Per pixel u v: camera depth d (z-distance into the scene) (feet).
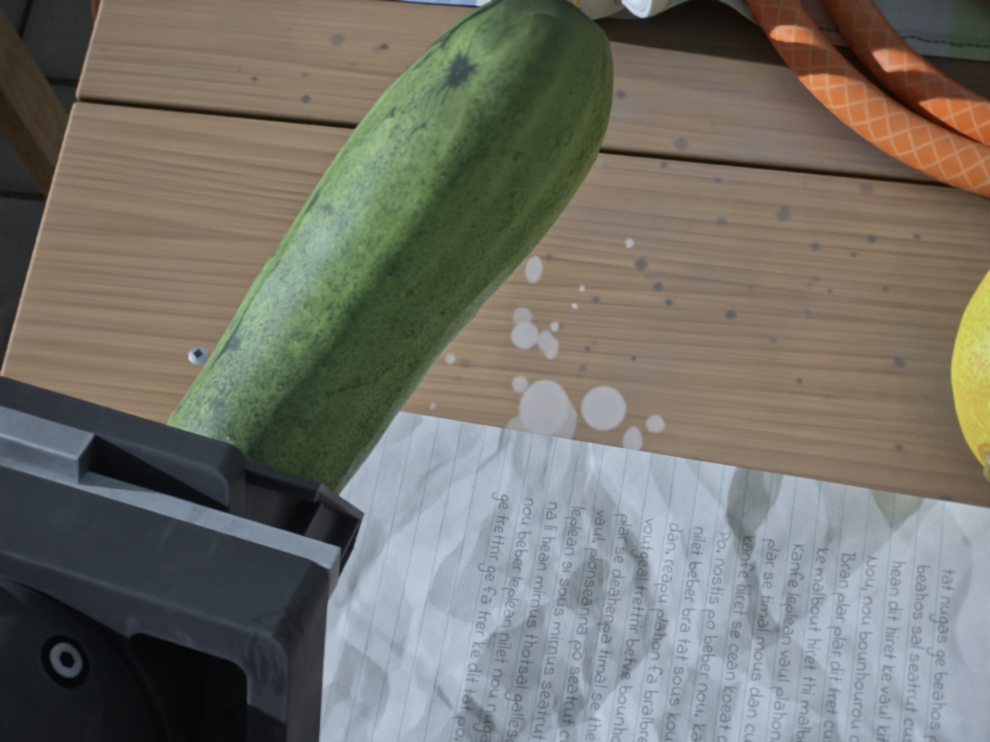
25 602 1.090
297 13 2.460
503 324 2.247
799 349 2.218
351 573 2.111
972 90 2.370
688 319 2.241
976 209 2.293
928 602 2.072
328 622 2.087
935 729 2.010
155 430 1.158
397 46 2.431
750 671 2.045
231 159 2.363
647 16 2.306
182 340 2.252
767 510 2.127
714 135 2.354
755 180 2.323
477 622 2.081
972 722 2.012
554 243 2.293
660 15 2.438
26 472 1.146
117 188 2.350
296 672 1.091
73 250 2.313
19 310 2.279
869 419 2.175
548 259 2.284
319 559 1.117
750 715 2.024
